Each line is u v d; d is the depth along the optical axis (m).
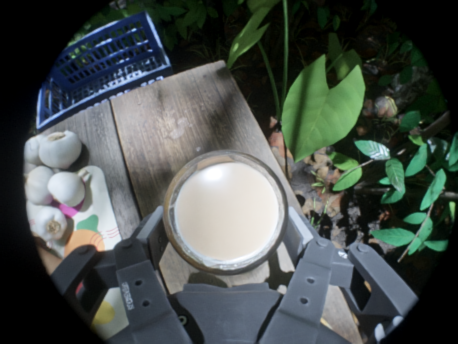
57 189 0.200
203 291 0.063
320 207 0.997
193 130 0.282
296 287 0.058
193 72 0.311
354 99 0.476
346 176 0.474
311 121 0.539
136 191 0.254
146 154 0.269
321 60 0.432
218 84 0.307
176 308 0.055
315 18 1.547
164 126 0.282
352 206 0.940
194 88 0.302
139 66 0.778
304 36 1.465
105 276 0.075
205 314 0.054
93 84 0.744
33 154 0.219
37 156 0.225
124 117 0.282
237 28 1.441
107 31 0.600
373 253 0.080
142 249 0.079
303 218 0.120
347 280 0.083
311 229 0.108
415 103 0.588
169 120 0.285
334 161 0.482
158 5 0.901
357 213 0.930
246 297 0.061
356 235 0.924
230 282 0.231
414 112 0.576
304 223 0.114
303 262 0.069
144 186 0.257
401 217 0.861
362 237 0.913
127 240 0.082
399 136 0.996
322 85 0.470
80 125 0.276
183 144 0.276
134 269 0.062
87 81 0.741
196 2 1.018
